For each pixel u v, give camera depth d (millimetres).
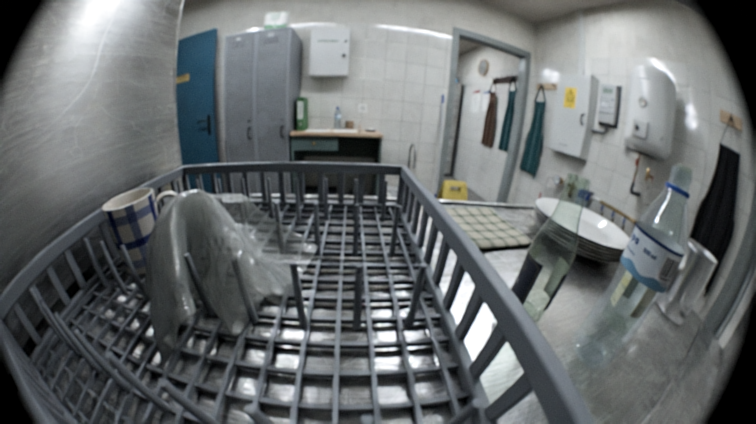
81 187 173
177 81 1671
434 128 2250
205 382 136
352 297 243
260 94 1607
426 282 276
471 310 170
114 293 171
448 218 230
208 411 114
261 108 1659
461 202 554
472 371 152
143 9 177
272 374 160
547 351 86
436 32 1805
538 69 1882
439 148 2247
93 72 138
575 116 1421
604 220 403
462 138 4045
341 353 189
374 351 194
